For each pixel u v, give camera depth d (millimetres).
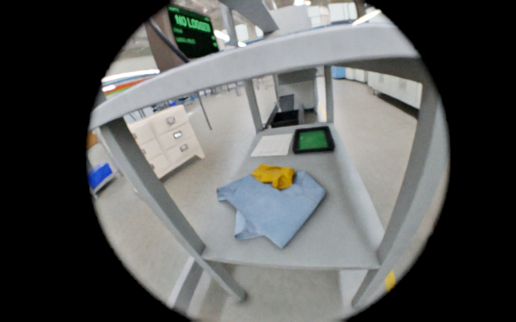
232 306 639
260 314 595
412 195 210
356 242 384
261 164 791
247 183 676
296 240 429
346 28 106
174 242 1014
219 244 463
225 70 137
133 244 1034
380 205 947
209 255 435
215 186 1499
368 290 406
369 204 474
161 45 275
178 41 293
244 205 560
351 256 358
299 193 566
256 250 426
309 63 124
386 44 105
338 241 399
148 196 319
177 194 1505
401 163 1226
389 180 1105
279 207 525
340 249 380
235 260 411
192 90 152
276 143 987
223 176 1622
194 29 343
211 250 449
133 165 283
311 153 808
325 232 431
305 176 600
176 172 1915
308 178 596
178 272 820
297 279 702
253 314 598
